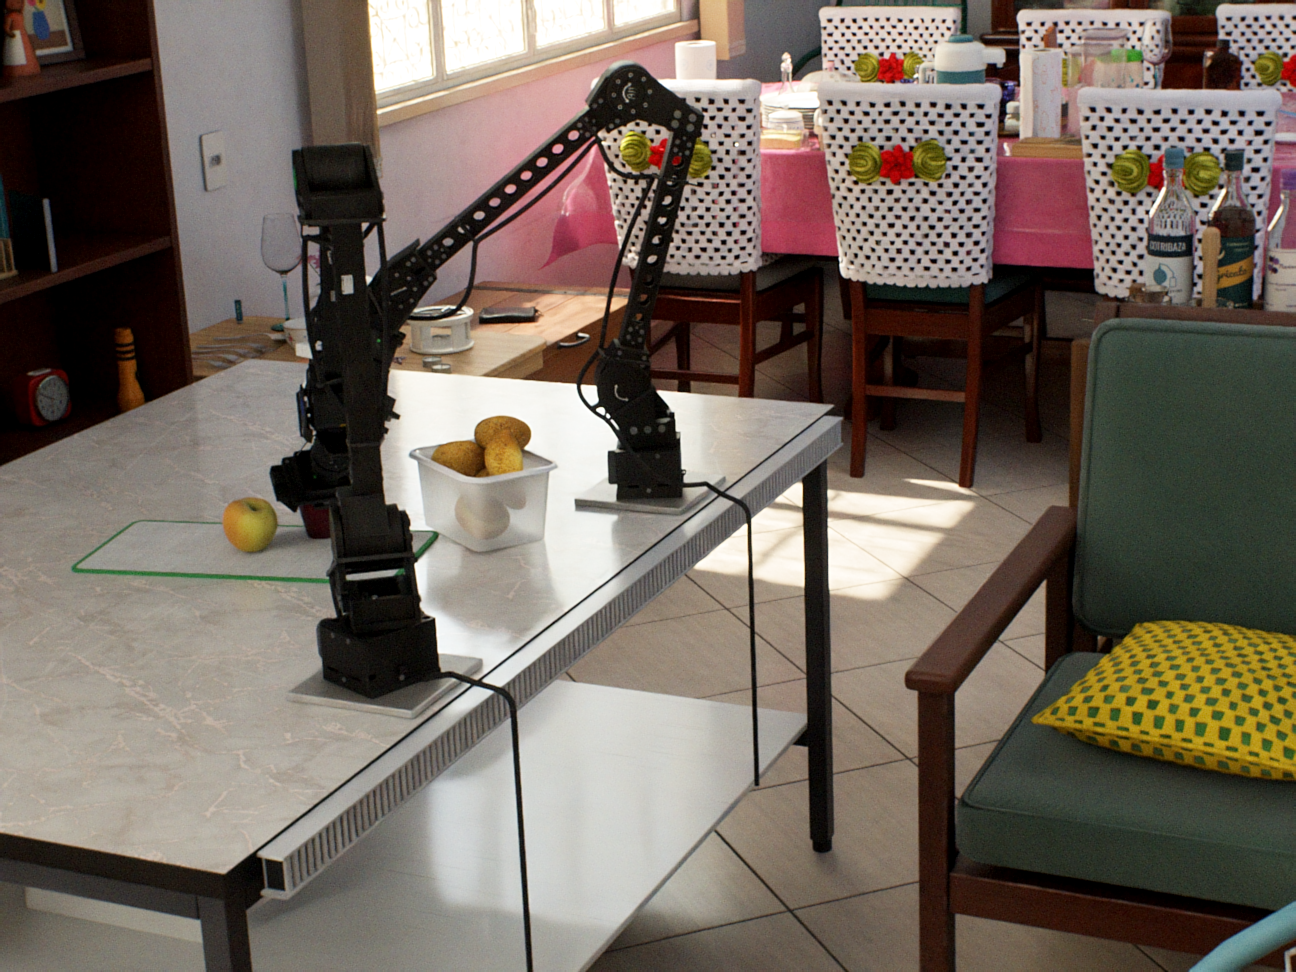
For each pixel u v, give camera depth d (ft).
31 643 8.735
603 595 9.010
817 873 11.917
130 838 7.079
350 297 7.848
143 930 10.052
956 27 22.403
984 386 20.934
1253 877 9.143
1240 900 9.198
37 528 10.095
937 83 17.811
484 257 19.292
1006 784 9.688
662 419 10.033
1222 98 16.199
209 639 8.697
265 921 10.100
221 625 8.836
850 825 12.437
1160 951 11.009
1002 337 19.887
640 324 9.952
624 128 18.283
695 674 14.589
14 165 13.640
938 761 9.613
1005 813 9.551
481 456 9.676
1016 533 16.964
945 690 9.429
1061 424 19.652
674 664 14.766
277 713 7.979
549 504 10.124
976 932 11.256
